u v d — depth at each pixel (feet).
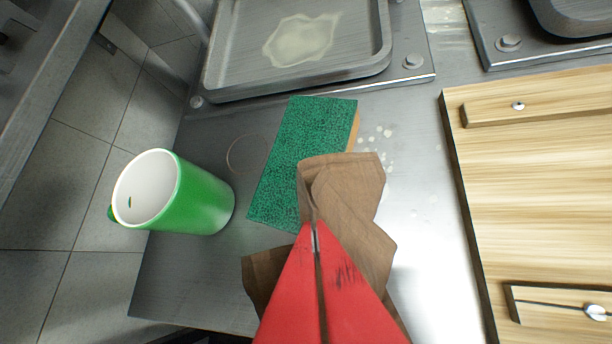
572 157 0.597
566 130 0.623
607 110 0.590
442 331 0.596
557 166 0.600
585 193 0.563
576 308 0.469
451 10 0.947
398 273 0.671
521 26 0.789
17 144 0.792
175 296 0.857
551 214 0.568
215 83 1.118
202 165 1.051
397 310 0.640
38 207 1.587
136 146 2.298
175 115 2.803
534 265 0.544
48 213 1.635
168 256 0.930
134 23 2.245
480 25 0.838
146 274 0.930
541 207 0.579
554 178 0.593
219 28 1.200
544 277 0.531
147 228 0.640
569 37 0.691
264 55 1.127
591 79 0.649
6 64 0.921
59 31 0.936
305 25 1.116
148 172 0.785
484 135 0.681
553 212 0.569
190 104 1.173
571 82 0.662
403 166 0.777
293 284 0.375
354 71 0.842
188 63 2.698
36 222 1.573
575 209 0.558
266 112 1.050
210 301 0.810
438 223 0.686
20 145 0.798
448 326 0.596
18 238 1.488
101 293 1.922
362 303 0.326
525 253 0.557
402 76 0.859
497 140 0.665
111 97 2.097
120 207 0.696
